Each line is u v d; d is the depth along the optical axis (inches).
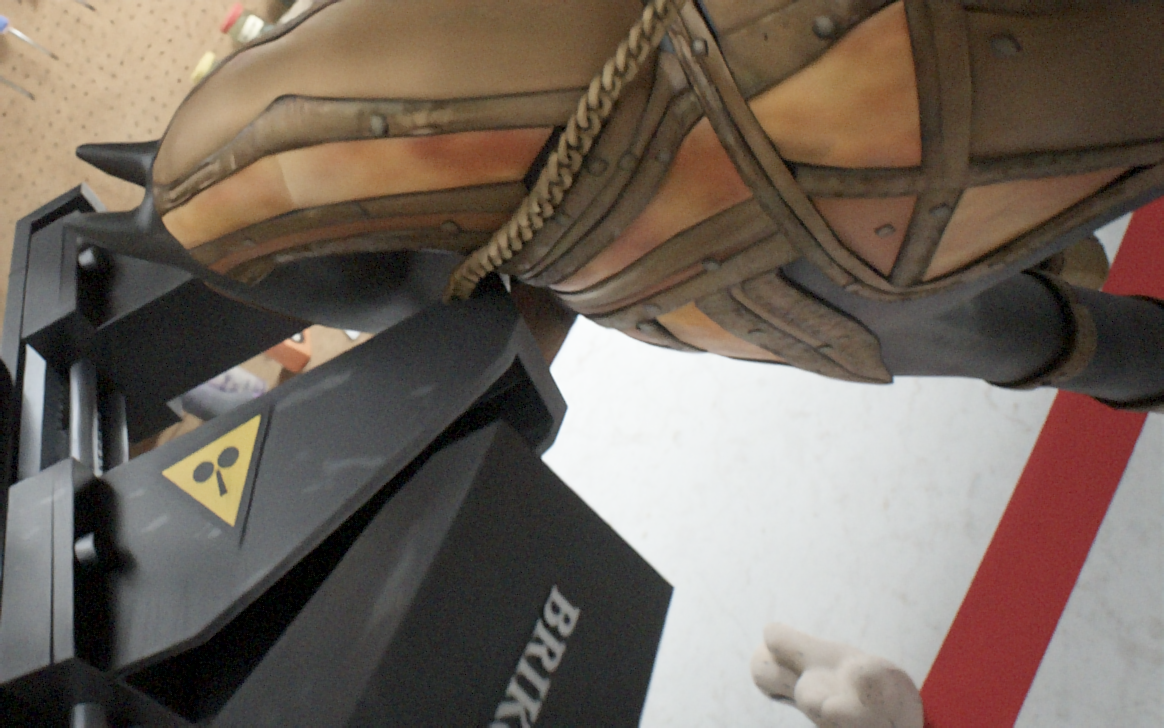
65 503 5.07
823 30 3.42
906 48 3.27
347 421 4.91
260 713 2.70
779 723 16.56
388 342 5.20
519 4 4.27
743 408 22.11
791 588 18.04
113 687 4.44
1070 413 14.97
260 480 4.88
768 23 3.61
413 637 2.49
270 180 4.58
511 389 5.55
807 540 18.36
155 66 63.45
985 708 13.76
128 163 5.61
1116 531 13.52
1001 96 3.25
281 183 4.56
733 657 18.30
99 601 4.73
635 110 4.11
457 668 2.50
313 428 4.98
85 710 4.45
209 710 4.83
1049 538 14.24
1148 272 15.02
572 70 4.11
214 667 5.03
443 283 5.72
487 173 4.28
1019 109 3.28
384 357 5.13
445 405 4.67
